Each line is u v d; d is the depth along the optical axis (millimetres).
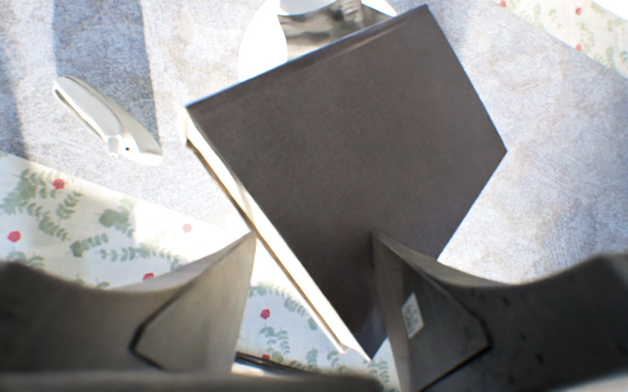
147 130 404
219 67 421
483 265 498
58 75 385
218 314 94
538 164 518
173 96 410
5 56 374
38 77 381
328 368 450
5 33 374
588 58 538
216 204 420
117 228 398
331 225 137
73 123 388
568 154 530
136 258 402
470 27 494
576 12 534
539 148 519
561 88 527
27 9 379
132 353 53
